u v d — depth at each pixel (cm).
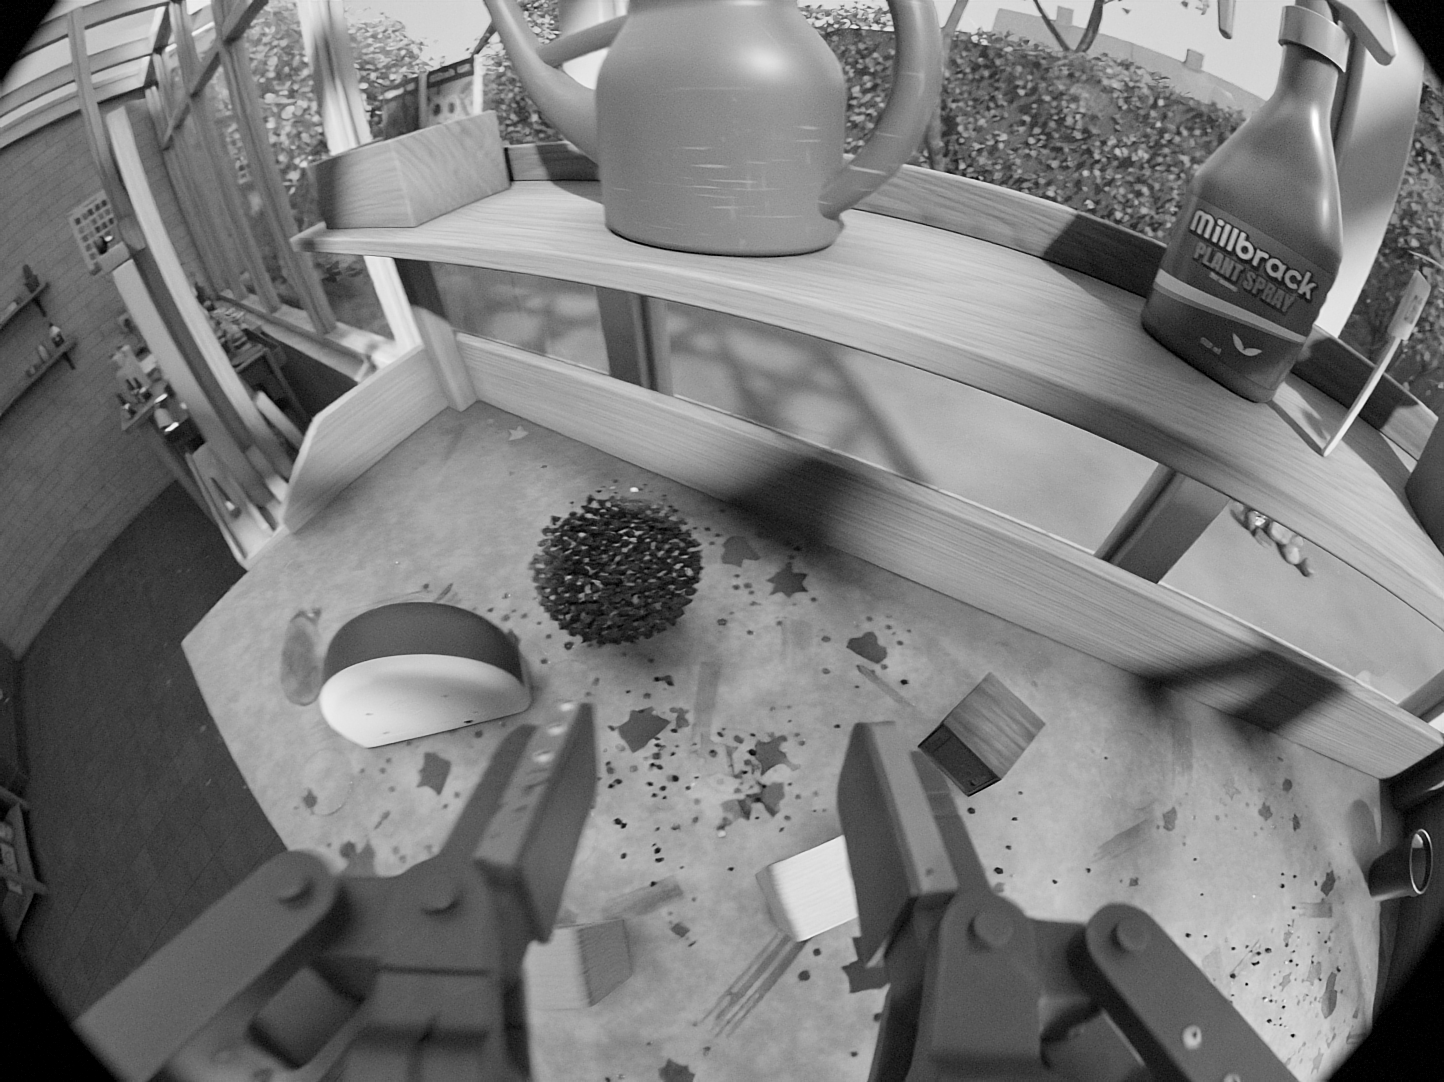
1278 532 151.0
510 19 21.8
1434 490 9.2
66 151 69.3
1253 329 13.8
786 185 19.7
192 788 96.2
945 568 45.4
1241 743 32.6
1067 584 38.4
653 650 44.7
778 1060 21.9
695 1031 23.6
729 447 50.3
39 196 66.5
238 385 59.0
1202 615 31.9
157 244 38.2
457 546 53.0
